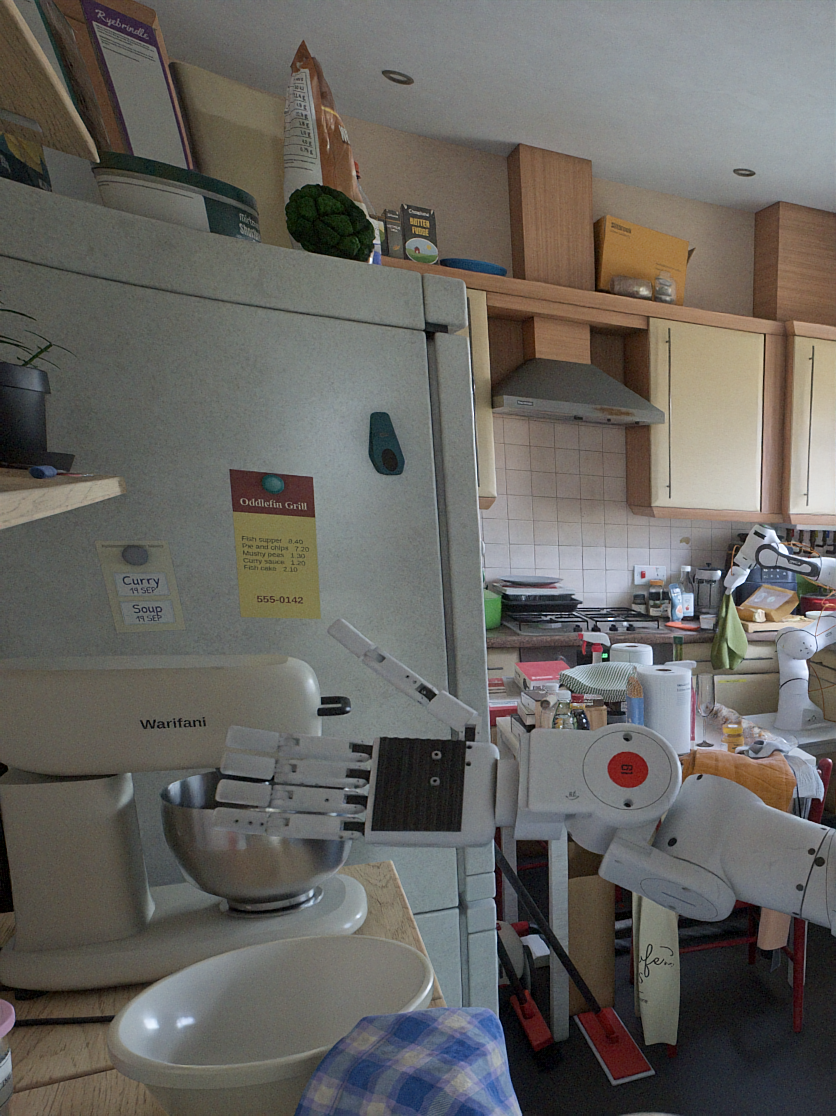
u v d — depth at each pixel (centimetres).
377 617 153.9
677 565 445.8
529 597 391.8
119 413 133.5
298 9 281.6
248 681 113.7
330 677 152.7
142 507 136.8
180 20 303.4
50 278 128.3
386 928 127.5
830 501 433.6
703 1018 277.5
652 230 385.4
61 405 130.9
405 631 156.4
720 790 76.2
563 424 407.2
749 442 416.5
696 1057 258.8
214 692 112.3
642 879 74.3
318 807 68.7
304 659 150.4
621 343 411.2
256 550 144.1
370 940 99.8
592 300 371.4
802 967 270.1
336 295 141.8
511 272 385.7
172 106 151.4
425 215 347.6
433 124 349.4
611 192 397.0
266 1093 80.5
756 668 414.7
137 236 130.9
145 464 135.9
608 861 73.6
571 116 330.8
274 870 116.6
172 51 324.7
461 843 71.9
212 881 115.7
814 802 257.8
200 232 133.5
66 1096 93.3
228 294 136.0
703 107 315.3
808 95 301.4
